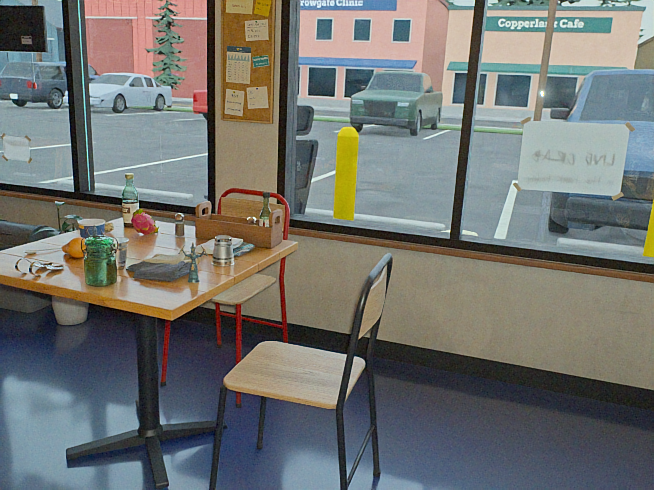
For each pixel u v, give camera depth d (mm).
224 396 1752
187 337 3131
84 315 3245
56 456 2108
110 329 3184
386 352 2981
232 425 2351
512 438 2355
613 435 2410
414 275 2838
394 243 2784
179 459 2125
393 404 2565
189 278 1734
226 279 1778
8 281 1719
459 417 2488
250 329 3221
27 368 2723
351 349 1575
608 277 2548
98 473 2029
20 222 3597
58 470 2035
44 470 2031
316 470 2101
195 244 2139
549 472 2153
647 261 2511
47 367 2741
